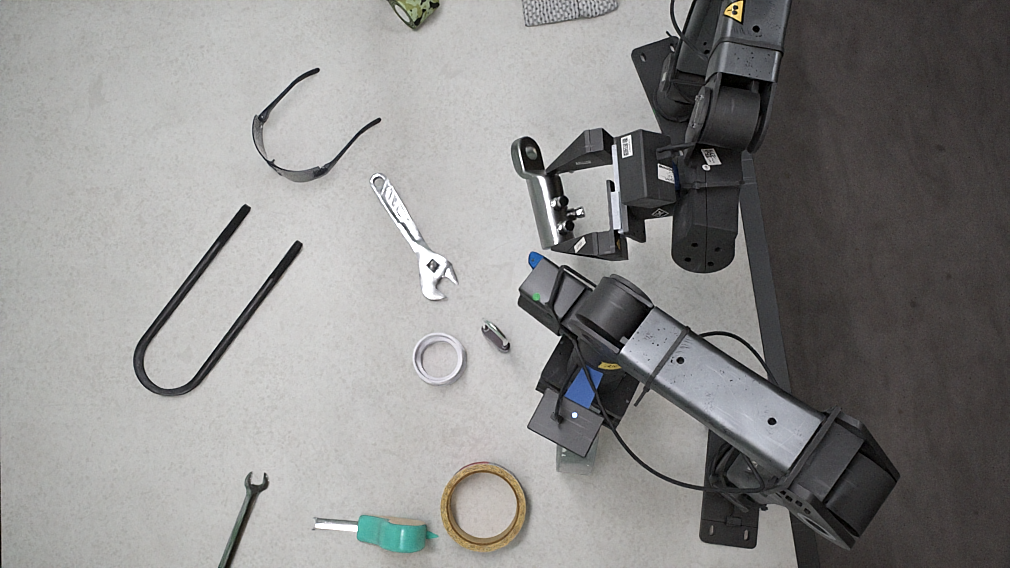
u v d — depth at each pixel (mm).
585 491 1046
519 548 1034
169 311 1072
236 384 1068
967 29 1909
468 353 1075
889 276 1810
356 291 1089
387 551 1033
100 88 1137
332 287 1090
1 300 1087
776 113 1874
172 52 1146
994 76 1889
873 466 648
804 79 1888
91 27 1152
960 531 1719
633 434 1058
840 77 1889
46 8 1157
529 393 1066
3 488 1046
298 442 1056
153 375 1070
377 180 1115
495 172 1117
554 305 780
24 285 1090
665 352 676
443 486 1047
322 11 1156
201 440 1056
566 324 773
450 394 1066
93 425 1059
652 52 1135
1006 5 1919
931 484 1735
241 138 1125
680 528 1038
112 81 1138
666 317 685
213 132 1126
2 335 1079
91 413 1062
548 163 1119
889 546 1714
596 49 1147
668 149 711
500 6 1158
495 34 1150
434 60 1144
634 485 1047
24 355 1074
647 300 691
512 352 1075
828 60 1896
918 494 1731
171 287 1090
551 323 802
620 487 1047
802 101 1879
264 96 1135
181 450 1054
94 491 1045
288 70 1141
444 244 1100
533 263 1082
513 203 1109
